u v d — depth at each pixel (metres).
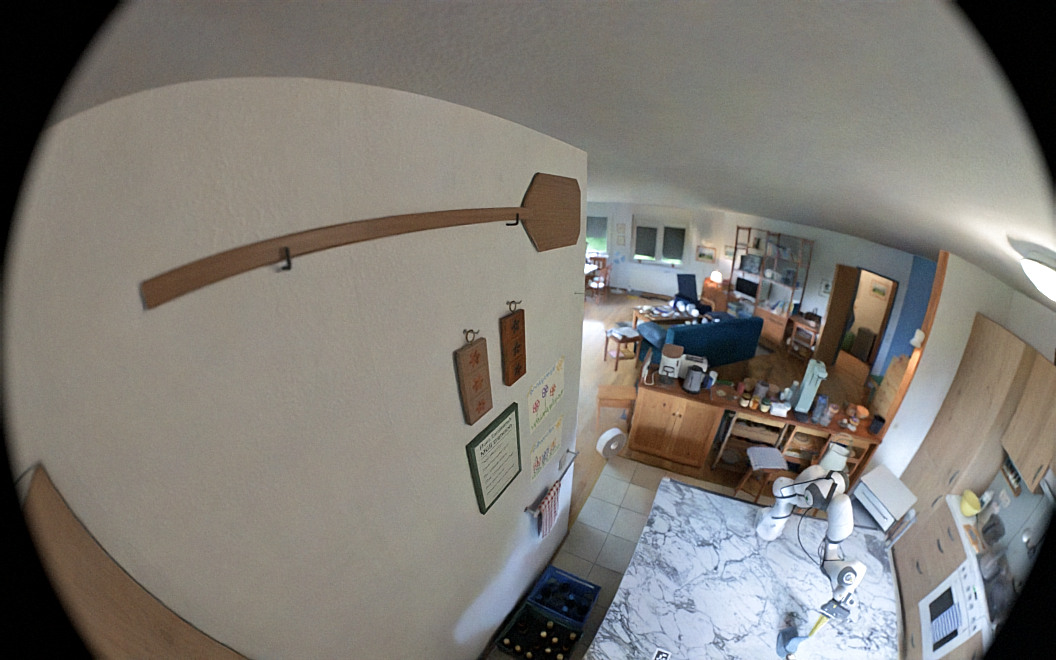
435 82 0.386
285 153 0.278
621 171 1.594
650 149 0.932
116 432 0.125
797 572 0.959
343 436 0.465
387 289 0.499
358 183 0.395
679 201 4.405
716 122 0.524
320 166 0.331
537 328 1.028
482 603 1.095
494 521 1.038
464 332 0.706
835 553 0.724
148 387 0.173
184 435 0.220
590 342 5.480
